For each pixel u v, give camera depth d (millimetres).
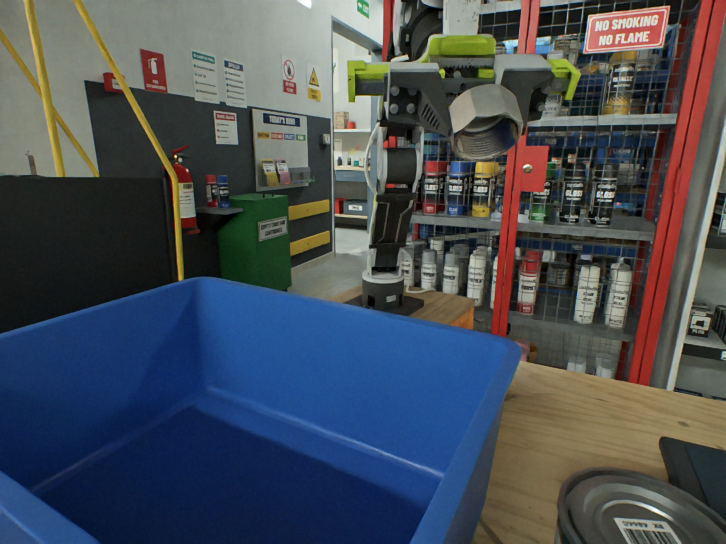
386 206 730
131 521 275
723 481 303
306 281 3687
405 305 939
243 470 319
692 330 1442
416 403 315
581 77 2724
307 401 367
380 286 900
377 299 909
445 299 1025
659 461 341
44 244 386
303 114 3696
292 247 3726
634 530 190
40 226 382
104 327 331
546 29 1578
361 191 6438
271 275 2987
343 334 337
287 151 3518
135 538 263
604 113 1448
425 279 1759
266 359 383
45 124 1901
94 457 329
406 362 314
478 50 330
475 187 1594
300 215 3782
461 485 156
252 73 3060
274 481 309
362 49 5912
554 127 1471
